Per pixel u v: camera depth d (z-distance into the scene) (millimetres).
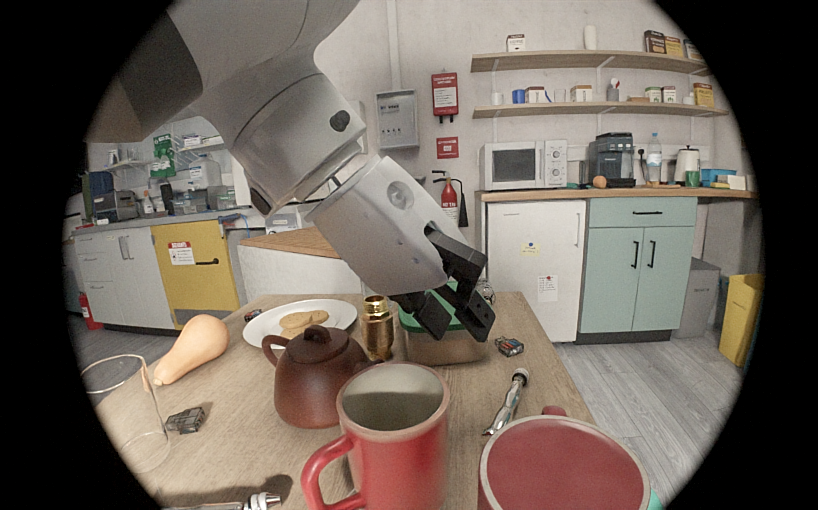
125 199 2147
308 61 185
